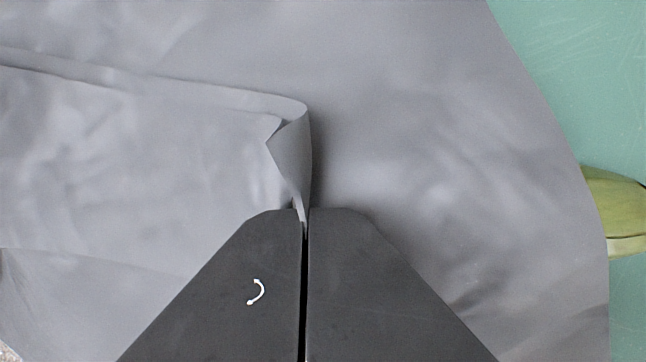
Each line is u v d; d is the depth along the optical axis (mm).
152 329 81
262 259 99
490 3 169
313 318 82
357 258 98
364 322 81
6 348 1082
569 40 171
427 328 80
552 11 170
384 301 86
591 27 171
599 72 173
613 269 180
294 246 103
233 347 76
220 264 98
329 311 84
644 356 184
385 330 79
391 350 75
